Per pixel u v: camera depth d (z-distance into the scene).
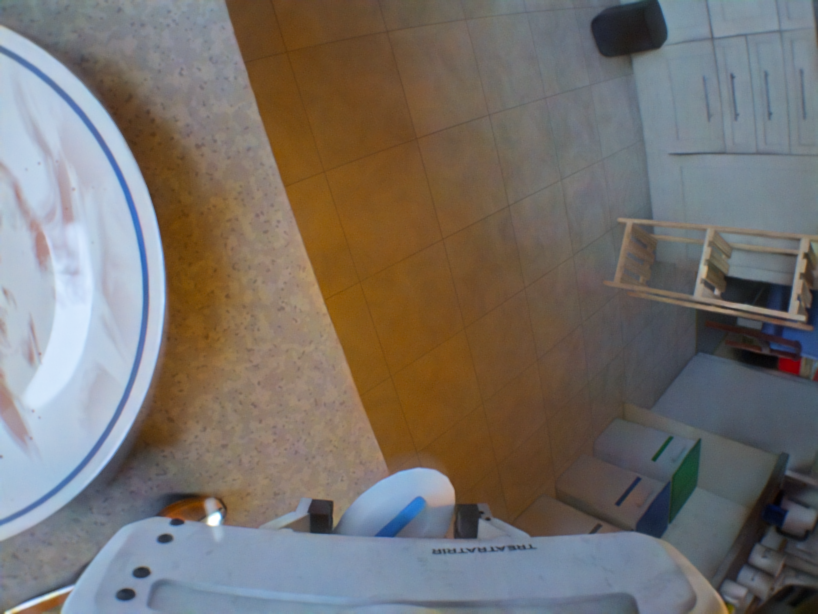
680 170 2.084
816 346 2.845
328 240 1.331
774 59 1.522
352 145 1.322
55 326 0.218
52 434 0.214
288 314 0.315
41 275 0.211
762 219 1.862
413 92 1.407
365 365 1.474
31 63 0.177
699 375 2.864
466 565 0.146
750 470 1.983
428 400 1.652
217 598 0.125
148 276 0.228
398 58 1.356
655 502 1.906
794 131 1.586
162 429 0.276
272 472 0.326
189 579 0.128
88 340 0.221
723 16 1.599
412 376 1.591
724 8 1.584
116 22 0.221
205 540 0.151
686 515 2.190
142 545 0.142
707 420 2.505
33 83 0.181
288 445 0.330
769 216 1.830
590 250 2.077
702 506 2.200
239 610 0.120
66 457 0.217
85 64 0.217
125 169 0.213
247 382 0.305
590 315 2.161
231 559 0.142
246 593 0.127
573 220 1.968
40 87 0.183
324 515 0.196
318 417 0.341
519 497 2.090
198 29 0.248
